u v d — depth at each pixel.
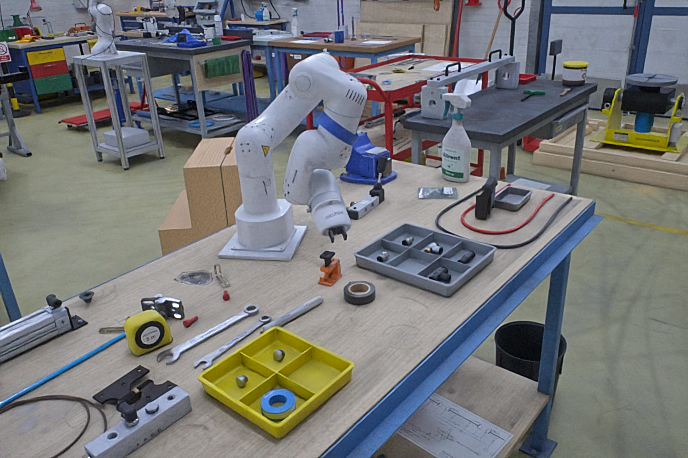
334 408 0.870
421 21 6.572
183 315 1.108
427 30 6.480
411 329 1.045
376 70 3.513
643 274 2.883
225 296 1.160
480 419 1.705
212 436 0.829
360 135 1.773
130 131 4.961
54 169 4.909
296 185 1.225
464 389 1.827
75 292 2.988
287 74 7.629
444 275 1.181
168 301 1.101
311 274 1.247
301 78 1.158
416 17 6.601
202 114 4.934
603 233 3.318
